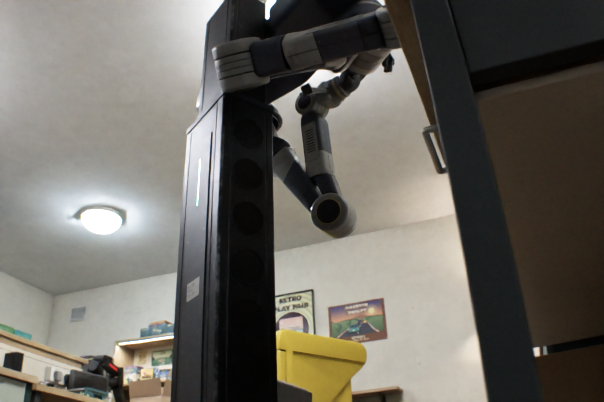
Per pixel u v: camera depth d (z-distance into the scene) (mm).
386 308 4706
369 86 3373
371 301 4782
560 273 1008
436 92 537
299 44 943
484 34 558
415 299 4648
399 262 4855
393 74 3288
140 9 2754
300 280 5128
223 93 1051
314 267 5137
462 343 4335
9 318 5484
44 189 4193
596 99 565
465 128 507
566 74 538
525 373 393
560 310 1216
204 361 827
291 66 969
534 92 553
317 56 943
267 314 894
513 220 803
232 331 840
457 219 470
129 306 5711
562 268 986
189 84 3274
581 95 558
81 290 6063
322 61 947
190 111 3492
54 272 5603
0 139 3607
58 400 2142
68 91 3249
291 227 4937
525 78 571
